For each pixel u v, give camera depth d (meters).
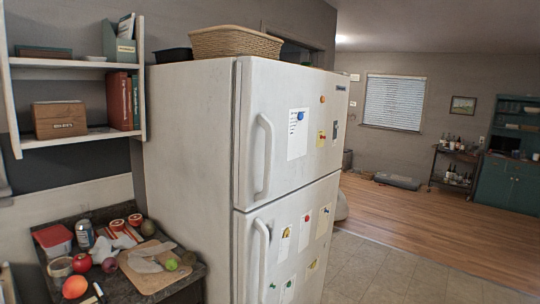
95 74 1.073
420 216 3.482
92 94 1.093
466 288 2.052
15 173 0.913
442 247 2.706
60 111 0.852
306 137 1.040
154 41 1.268
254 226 0.885
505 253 2.551
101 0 1.030
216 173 0.899
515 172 3.511
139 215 1.253
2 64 0.680
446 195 4.301
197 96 0.901
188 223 1.081
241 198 0.837
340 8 2.633
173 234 1.191
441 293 2.009
